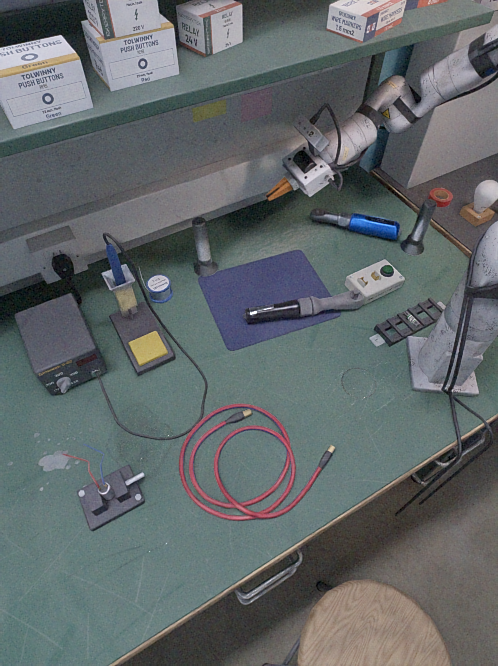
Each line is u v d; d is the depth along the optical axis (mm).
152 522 699
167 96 583
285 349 891
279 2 774
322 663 838
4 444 771
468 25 756
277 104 964
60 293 971
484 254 610
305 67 654
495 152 1373
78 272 916
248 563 666
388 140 1255
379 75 1037
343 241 1074
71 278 900
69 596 640
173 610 631
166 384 842
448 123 1150
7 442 773
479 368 869
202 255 968
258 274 1005
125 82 589
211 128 924
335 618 879
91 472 744
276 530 694
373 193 1183
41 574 656
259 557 671
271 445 774
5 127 536
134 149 871
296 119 872
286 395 831
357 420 803
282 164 1049
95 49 567
